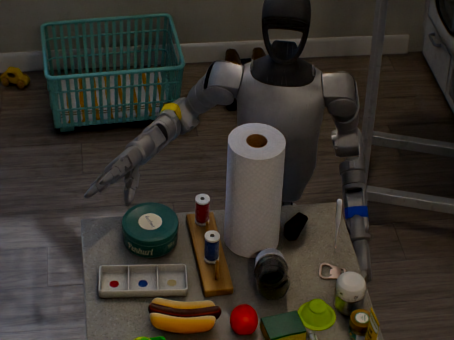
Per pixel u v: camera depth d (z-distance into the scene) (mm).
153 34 4674
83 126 4360
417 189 4117
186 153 4243
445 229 3939
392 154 4286
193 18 4661
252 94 2463
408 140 4112
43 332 3468
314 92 2456
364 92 4627
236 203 2276
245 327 2128
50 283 3646
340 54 4847
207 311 2137
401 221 3966
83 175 4111
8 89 4551
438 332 3529
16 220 3893
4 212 3925
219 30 4710
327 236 2398
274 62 2456
